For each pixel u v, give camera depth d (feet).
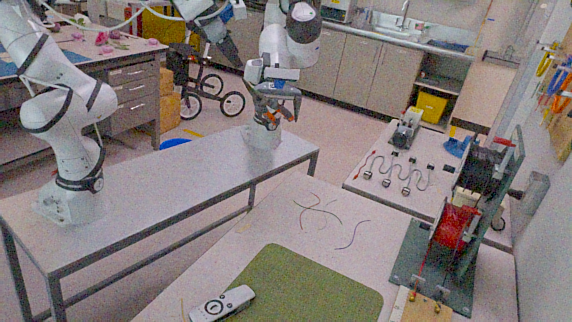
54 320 3.427
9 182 7.886
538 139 4.727
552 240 3.091
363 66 13.520
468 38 13.479
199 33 11.027
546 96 4.893
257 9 14.647
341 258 3.419
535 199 3.738
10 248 3.998
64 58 3.273
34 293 5.709
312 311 2.859
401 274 3.315
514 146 2.722
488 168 3.055
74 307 5.603
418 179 4.889
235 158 5.209
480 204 3.519
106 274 6.208
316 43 3.507
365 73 13.580
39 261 3.208
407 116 6.282
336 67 13.990
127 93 8.277
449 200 4.581
